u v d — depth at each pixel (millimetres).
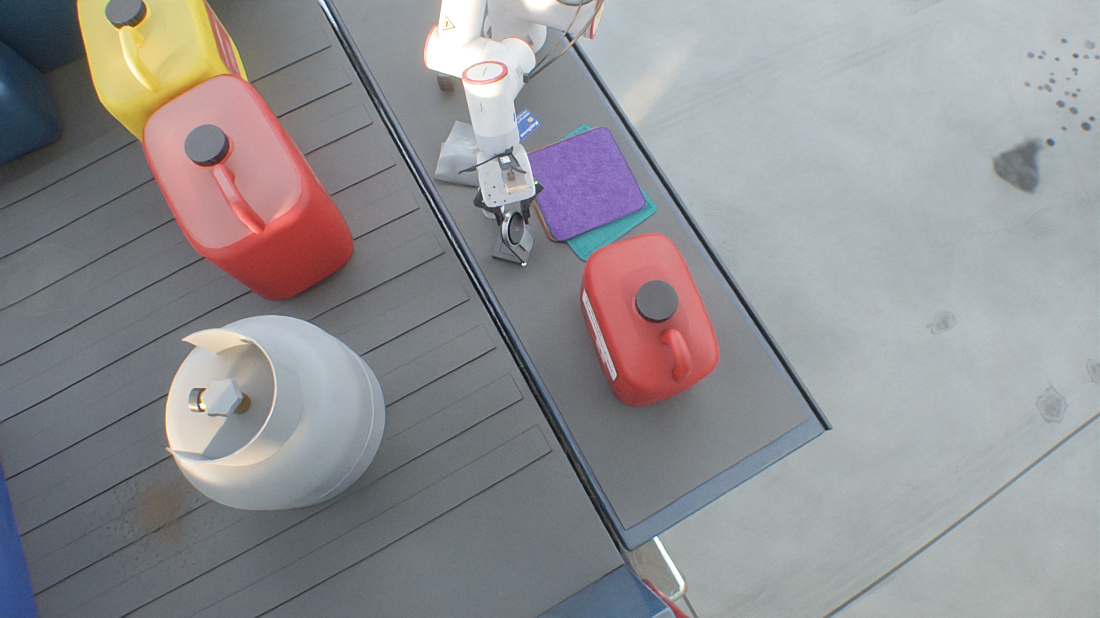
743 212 2400
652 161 1500
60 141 1490
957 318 2305
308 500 1066
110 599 1212
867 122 2519
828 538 2088
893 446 2174
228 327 1035
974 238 2394
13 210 1438
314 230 1216
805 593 2040
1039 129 2539
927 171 2466
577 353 1371
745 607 2025
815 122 2512
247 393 975
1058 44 2662
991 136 2520
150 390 1329
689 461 1315
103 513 1260
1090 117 2563
